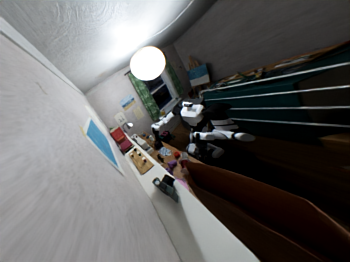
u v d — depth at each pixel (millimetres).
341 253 387
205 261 231
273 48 1295
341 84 877
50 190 56
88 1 232
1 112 61
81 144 192
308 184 826
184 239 248
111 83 1717
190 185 406
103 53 666
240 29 1318
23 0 182
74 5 220
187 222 257
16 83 95
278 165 898
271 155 945
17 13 187
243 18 1288
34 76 157
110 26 379
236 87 976
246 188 400
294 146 971
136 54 687
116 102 1773
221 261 227
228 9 1312
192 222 254
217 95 1043
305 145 968
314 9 1170
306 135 944
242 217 340
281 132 986
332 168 866
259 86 872
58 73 413
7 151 50
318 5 1162
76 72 689
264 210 420
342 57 858
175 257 214
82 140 214
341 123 949
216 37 1425
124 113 1827
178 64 2028
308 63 900
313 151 937
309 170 868
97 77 1235
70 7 218
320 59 896
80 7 230
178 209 275
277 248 348
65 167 95
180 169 710
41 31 222
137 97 1852
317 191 806
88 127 360
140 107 1887
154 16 492
